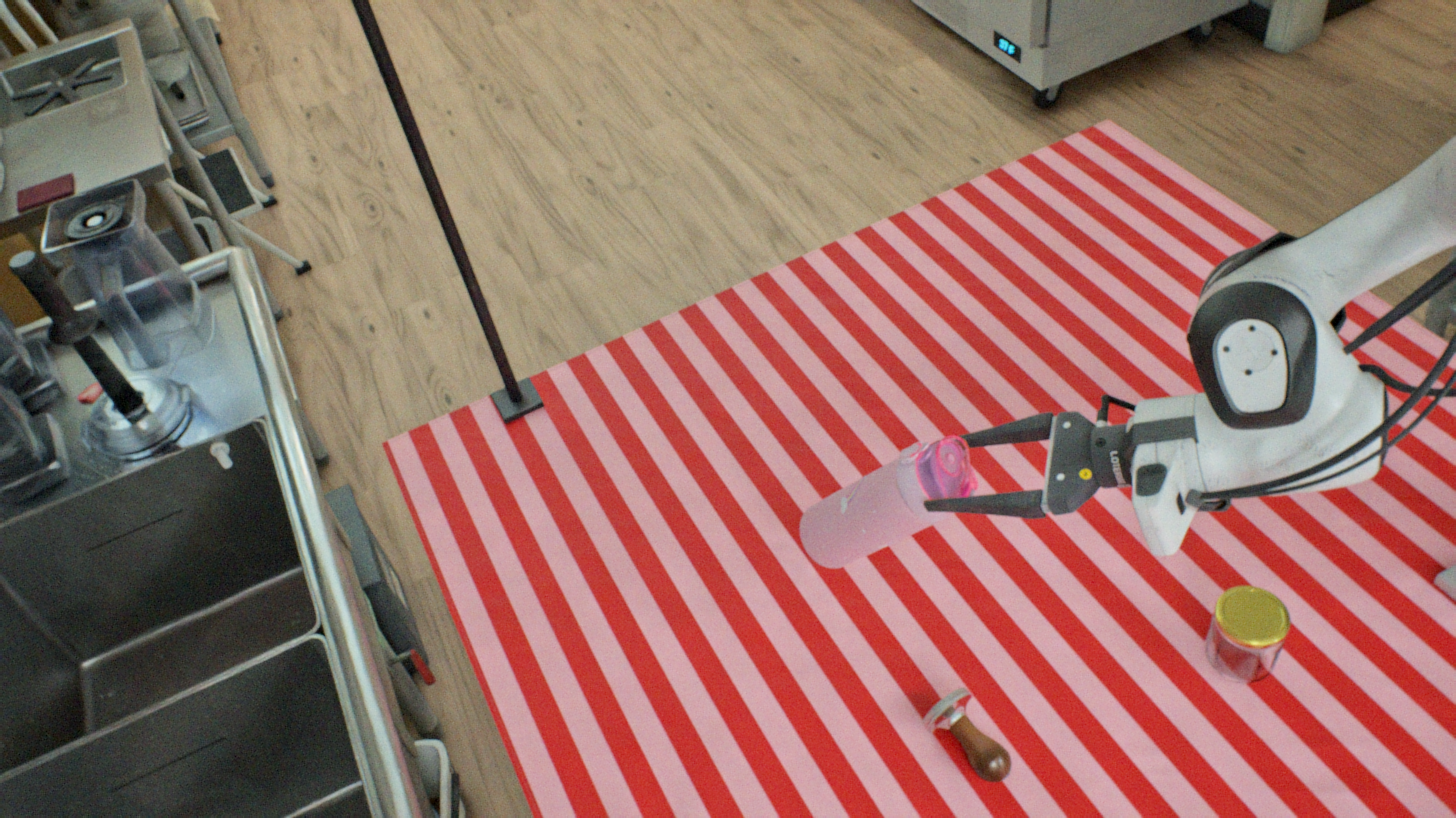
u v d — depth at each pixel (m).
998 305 1.637
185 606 1.789
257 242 3.172
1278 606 1.161
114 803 1.389
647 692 1.294
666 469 1.516
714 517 1.450
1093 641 1.259
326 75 4.068
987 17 3.171
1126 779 1.151
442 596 2.436
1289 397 0.855
